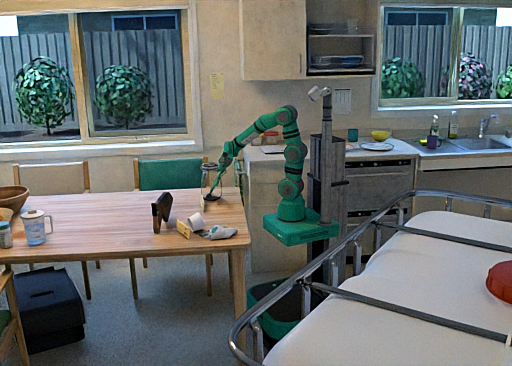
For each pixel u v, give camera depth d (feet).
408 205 12.324
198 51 12.643
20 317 9.008
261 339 3.716
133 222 9.197
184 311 10.859
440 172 13.847
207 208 9.847
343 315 3.789
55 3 11.865
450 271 4.406
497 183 14.214
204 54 12.680
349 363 3.244
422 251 4.820
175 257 13.458
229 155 9.137
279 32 11.658
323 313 3.868
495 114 13.969
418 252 4.815
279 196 11.850
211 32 12.546
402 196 6.125
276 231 8.849
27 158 12.868
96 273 12.607
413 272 4.464
